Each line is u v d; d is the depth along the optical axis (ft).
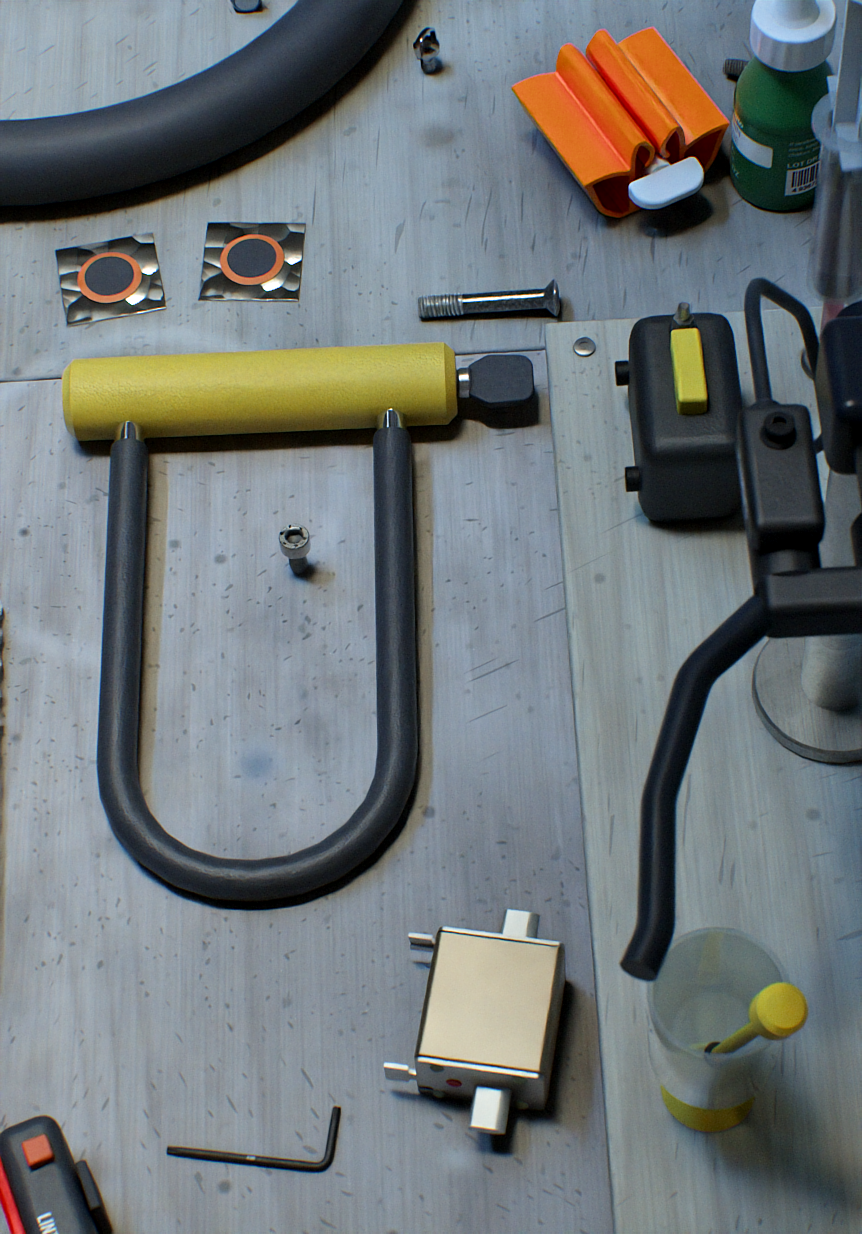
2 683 3.312
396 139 3.769
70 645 3.338
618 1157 2.881
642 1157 2.879
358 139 3.772
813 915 3.024
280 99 3.710
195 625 3.345
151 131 3.651
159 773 3.232
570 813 3.176
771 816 3.095
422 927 3.104
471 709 3.260
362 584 3.366
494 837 3.163
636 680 3.202
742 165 3.619
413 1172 2.944
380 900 3.126
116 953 3.105
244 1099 3.000
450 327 3.582
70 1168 2.879
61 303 3.637
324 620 3.340
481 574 3.365
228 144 3.703
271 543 3.406
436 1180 2.938
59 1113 3.002
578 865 3.138
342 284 3.631
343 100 3.814
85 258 3.673
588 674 3.210
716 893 3.045
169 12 3.925
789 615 2.518
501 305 3.562
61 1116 3.000
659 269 3.618
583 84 3.632
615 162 3.597
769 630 2.532
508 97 3.802
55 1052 3.042
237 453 3.486
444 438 3.483
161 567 3.395
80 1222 2.838
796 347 3.462
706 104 3.637
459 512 3.418
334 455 3.477
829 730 3.123
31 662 3.327
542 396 3.512
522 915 3.046
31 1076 3.027
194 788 3.219
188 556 3.402
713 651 2.504
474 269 3.634
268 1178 2.948
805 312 2.957
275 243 3.668
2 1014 3.071
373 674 3.294
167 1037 3.045
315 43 3.726
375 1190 2.935
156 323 3.610
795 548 2.543
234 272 3.639
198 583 3.379
